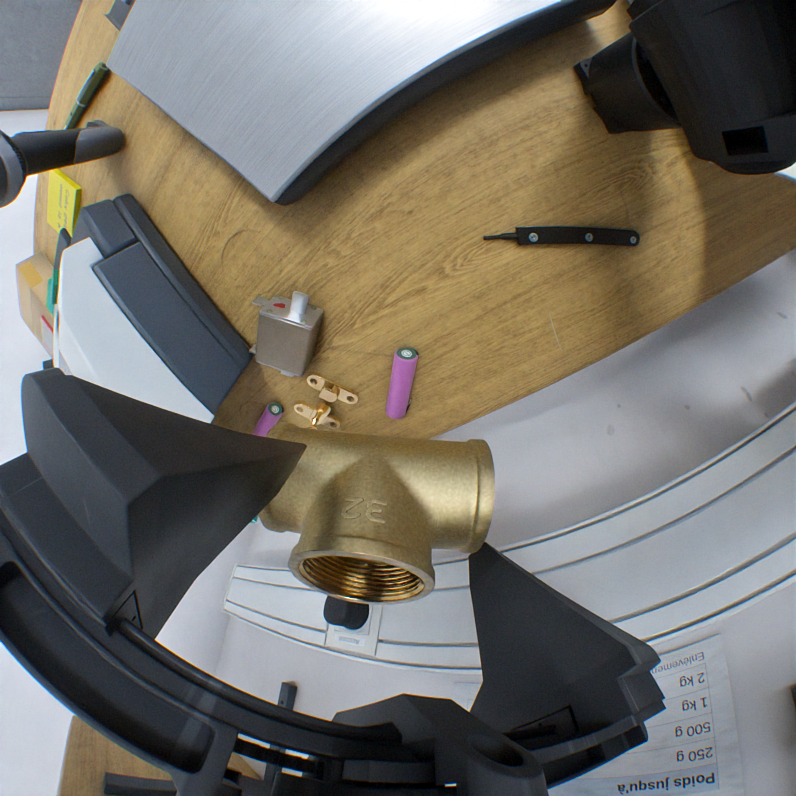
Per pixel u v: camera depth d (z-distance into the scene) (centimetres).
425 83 8.2
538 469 26.2
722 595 5.5
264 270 20.2
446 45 5.9
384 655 17.2
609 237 14.2
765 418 9.6
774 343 10.1
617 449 21.0
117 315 12.9
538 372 23.8
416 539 8.3
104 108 7.0
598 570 12.7
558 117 9.7
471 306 20.8
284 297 21.8
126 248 13.6
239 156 10.5
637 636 8.0
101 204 10.8
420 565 7.5
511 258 17.7
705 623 5.4
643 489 16.9
